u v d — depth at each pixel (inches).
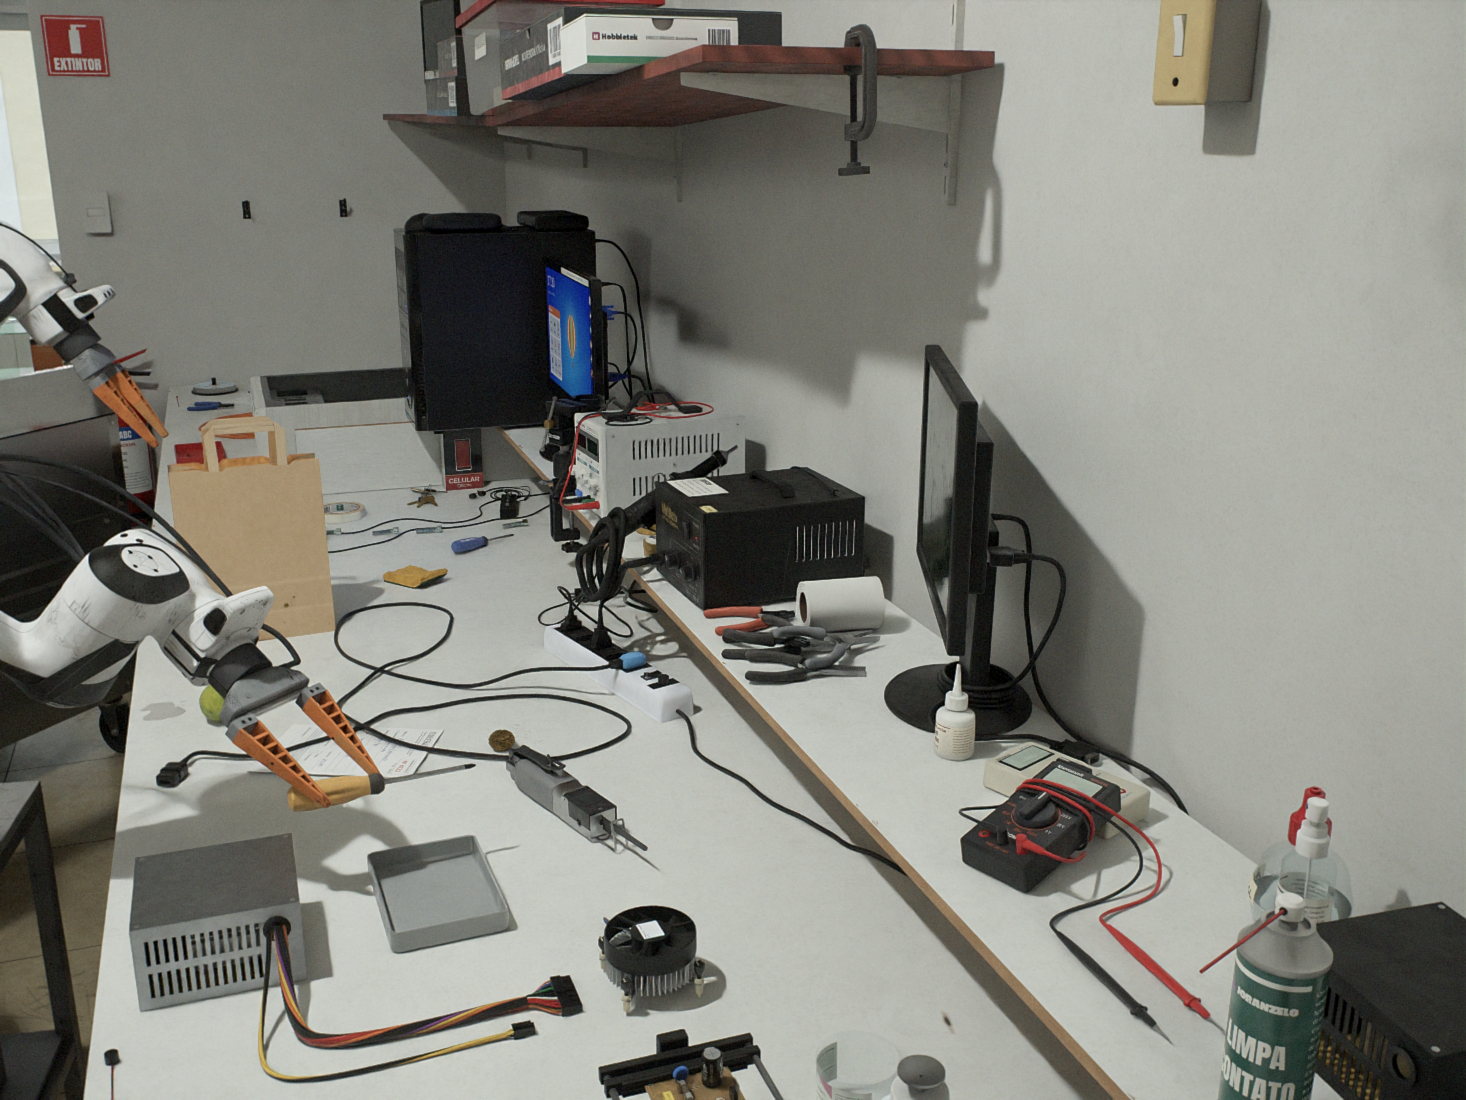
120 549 56.19
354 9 161.58
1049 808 49.77
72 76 153.69
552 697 78.20
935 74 66.12
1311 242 46.61
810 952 54.82
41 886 81.61
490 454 123.56
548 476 102.82
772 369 93.94
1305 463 47.86
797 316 88.96
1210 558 53.07
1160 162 53.59
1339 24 44.56
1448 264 41.50
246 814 65.30
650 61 65.95
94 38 153.33
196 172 160.62
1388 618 45.02
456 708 77.02
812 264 85.92
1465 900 43.19
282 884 53.06
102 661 56.11
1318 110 45.75
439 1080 47.47
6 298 76.90
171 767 68.30
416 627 89.05
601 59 65.19
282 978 50.23
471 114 103.31
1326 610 47.59
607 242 120.98
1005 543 67.30
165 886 52.88
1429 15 41.29
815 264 85.48
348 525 110.84
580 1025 50.36
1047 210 61.16
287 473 85.38
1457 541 42.17
